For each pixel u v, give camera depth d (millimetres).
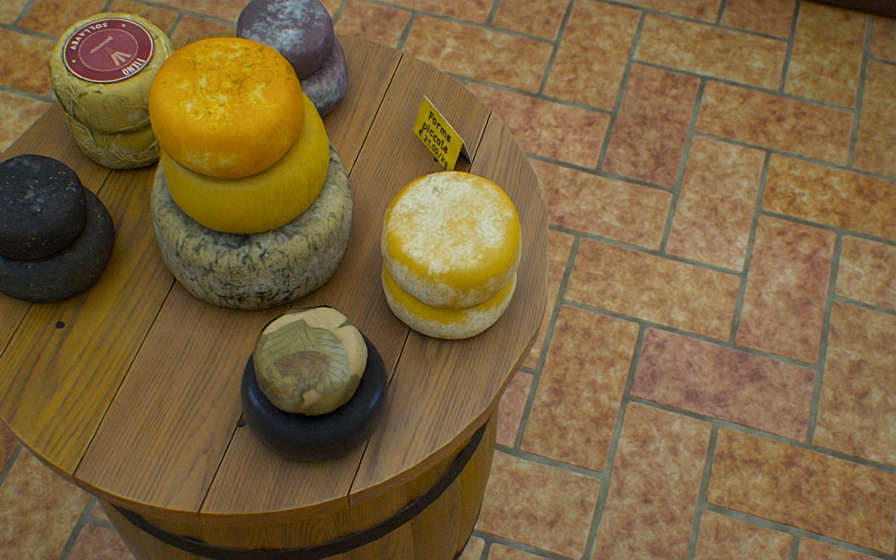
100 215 1094
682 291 2048
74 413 1041
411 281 1004
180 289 1115
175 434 1032
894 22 2425
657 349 1983
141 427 1035
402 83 1267
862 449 1889
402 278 1011
